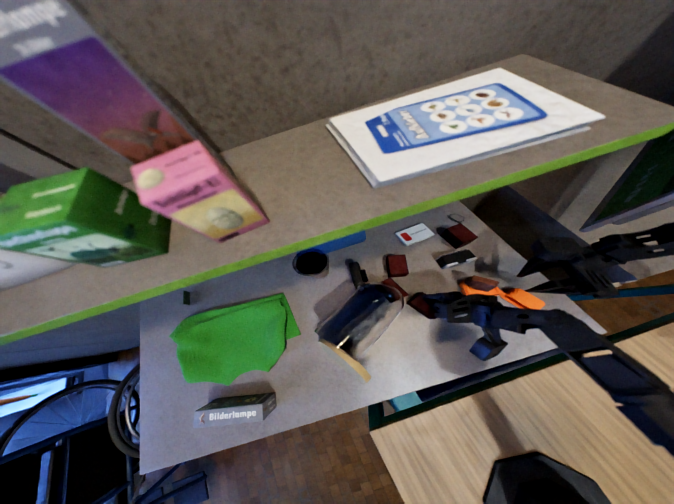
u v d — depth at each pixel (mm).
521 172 199
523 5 232
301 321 576
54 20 110
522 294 492
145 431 512
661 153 444
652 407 180
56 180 168
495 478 374
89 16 122
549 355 950
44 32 112
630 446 372
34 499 779
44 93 132
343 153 246
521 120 203
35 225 144
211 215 172
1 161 226
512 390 432
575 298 940
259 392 512
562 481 360
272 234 207
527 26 254
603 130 202
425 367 482
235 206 174
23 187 171
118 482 766
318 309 584
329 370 510
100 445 781
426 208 214
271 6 179
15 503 783
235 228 200
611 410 396
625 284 1237
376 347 517
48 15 108
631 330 471
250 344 559
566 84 240
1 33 108
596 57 326
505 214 759
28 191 167
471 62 275
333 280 616
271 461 1121
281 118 271
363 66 243
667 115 198
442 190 199
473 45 256
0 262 193
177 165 150
